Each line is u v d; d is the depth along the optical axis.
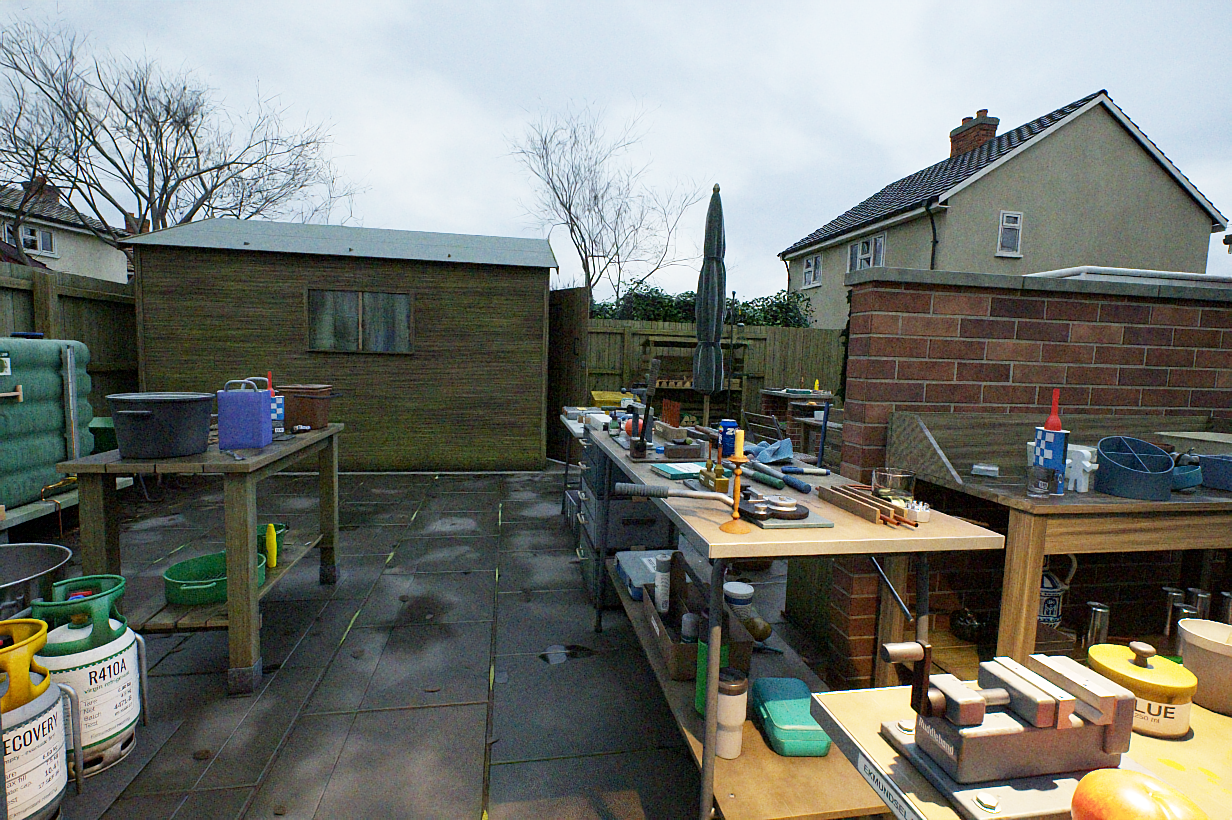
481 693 1.997
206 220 6.287
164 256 5.053
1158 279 6.210
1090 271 6.059
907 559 1.862
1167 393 2.138
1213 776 0.545
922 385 1.956
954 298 1.947
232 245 5.170
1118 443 1.586
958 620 1.857
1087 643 1.789
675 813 1.496
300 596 2.731
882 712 0.630
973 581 2.067
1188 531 1.477
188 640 2.293
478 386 5.627
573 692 2.020
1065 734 0.519
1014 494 1.480
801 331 8.994
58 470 1.768
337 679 2.055
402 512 4.202
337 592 2.789
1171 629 1.811
